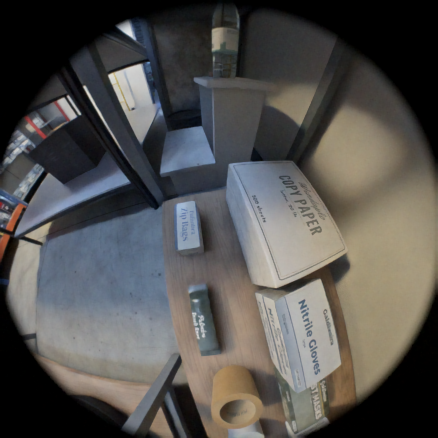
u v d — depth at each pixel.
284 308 0.168
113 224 0.558
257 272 0.242
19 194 0.509
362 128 0.142
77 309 0.345
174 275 0.311
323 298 0.170
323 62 0.125
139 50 0.293
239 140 0.348
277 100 0.355
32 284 0.332
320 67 0.141
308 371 0.111
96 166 0.455
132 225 0.557
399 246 0.121
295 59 0.181
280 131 0.426
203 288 0.278
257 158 0.698
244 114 0.268
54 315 0.296
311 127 0.245
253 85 0.181
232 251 0.344
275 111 0.398
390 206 0.135
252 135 0.336
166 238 0.357
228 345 0.234
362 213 0.208
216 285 0.303
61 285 0.379
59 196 0.379
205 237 0.361
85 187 0.392
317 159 0.308
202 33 0.250
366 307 0.189
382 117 0.091
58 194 0.387
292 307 0.168
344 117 0.169
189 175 0.443
